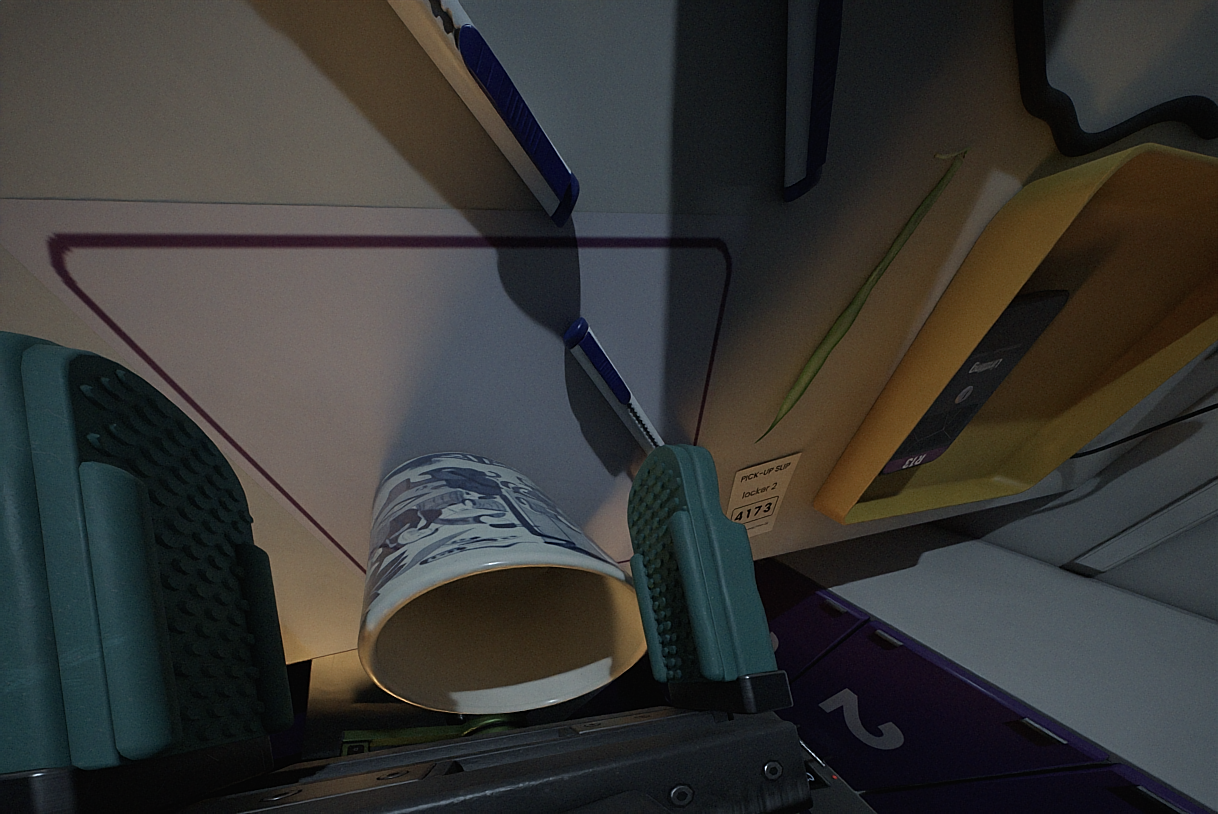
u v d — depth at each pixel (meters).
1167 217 0.176
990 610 0.424
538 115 0.098
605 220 0.119
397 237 0.108
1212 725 0.300
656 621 0.084
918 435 0.239
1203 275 0.216
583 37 0.091
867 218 0.142
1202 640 0.374
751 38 0.099
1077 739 0.297
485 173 0.104
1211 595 0.394
